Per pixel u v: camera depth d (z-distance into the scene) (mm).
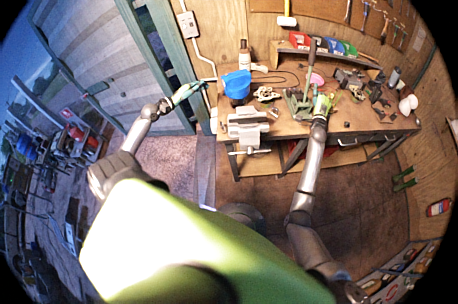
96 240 102
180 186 1518
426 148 457
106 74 922
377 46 484
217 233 102
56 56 575
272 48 739
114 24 566
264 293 68
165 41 720
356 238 877
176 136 1832
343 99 640
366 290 370
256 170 1265
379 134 578
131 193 124
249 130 497
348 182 1181
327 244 961
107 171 190
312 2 427
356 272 672
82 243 1274
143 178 200
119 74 958
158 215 110
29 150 1389
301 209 403
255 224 1179
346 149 1156
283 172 1202
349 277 111
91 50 699
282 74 793
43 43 372
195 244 95
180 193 1482
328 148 1025
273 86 751
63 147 1605
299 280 70
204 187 1469
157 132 1773
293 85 736
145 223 108
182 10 570
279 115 655
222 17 627
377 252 671
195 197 1434
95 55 749
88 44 640
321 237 1014
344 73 634
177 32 675
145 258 92
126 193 124
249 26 673
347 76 619
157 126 1658
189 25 636
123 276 83
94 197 1618
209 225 108
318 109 485
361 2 259
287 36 698
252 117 520
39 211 1674
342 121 580
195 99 1215
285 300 61
